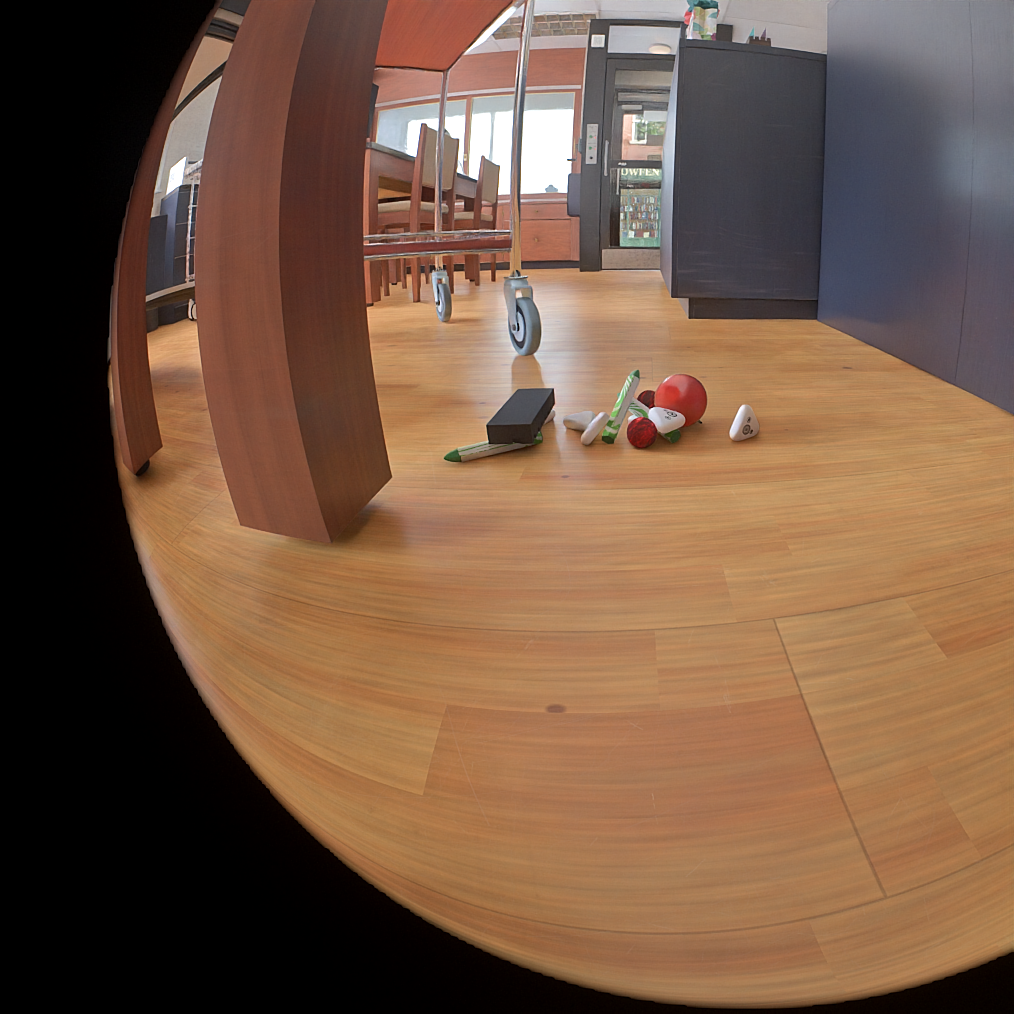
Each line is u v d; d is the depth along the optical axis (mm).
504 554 330
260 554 246
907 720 205
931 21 813
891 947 74
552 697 210
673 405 585
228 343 218
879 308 1145
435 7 827
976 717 200
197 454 347
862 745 192
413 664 208
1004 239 695
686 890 113
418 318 1473
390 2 731
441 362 893
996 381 729
